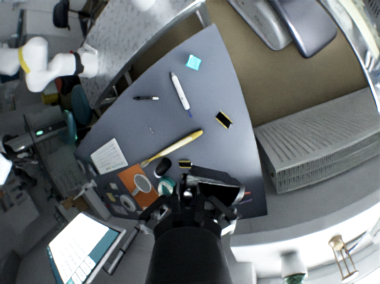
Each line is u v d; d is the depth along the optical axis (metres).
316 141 0.428
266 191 0.571
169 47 0.953
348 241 0.180
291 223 0.363
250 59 0.821
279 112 0.906
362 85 0.491
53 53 0.828
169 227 0.122
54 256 0.261
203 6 0.352
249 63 0.836
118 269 0.469
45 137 1.102
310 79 0.711
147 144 0.488
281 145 0.561
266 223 0.426
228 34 0.789
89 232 0.389
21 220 0.791
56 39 0.716
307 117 0.651
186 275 0.056
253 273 0.307
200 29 0.827
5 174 0.099
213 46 0.287
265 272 0.343
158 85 0.376
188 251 0.073
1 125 0.750
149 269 0.069
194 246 0.077
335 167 0.343
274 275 0.344
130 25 0.408
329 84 0.654
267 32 0.611
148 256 0.511
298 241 0.232
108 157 0.601
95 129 0.567
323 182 0.402
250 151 0.374
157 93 0.389
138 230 0.663
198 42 0.292
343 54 0.495
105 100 0.763
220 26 0.777
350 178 0.309
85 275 0.210
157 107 0.409
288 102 0.850
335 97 0.667
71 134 0.662
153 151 0.493
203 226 0.126
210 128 0.385
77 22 0.903
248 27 0.721
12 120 0.987
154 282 0.055
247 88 0.920
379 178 0.184
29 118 1.150
